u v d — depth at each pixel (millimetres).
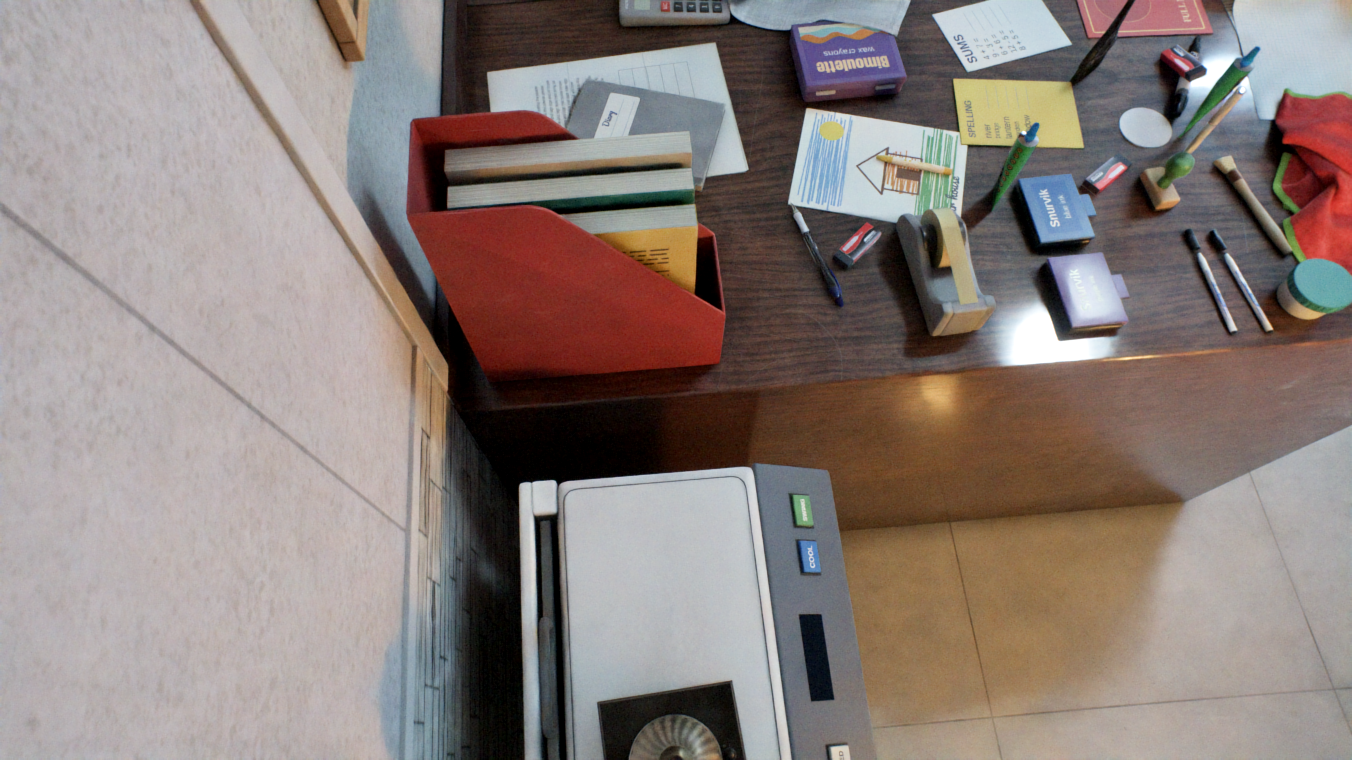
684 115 1029
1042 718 1460
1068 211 959
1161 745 1440
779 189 1000
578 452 1054
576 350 853
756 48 1088
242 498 410
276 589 439
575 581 754
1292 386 1040
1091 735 1448
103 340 313
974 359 909
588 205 689
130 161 339
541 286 732
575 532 771
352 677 535
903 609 1537
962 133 1025
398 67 810
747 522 772
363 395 603
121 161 333
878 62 1036
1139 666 1491
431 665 712
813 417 1005
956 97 1047
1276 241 952
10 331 267
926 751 1443
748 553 761
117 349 321
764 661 724
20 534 264
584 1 1127
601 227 681
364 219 669
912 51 1082
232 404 408
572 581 754
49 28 298
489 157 681
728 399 923
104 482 307
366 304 626
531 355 856
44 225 286
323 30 608
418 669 673
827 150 1020
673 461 1118
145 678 321
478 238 656
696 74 1070
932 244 909
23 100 282
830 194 995
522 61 1087
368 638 570
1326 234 944
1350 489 1610
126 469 320
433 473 774
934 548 1580
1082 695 1473
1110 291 917
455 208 678
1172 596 1537
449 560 806
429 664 706
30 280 278
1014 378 941
